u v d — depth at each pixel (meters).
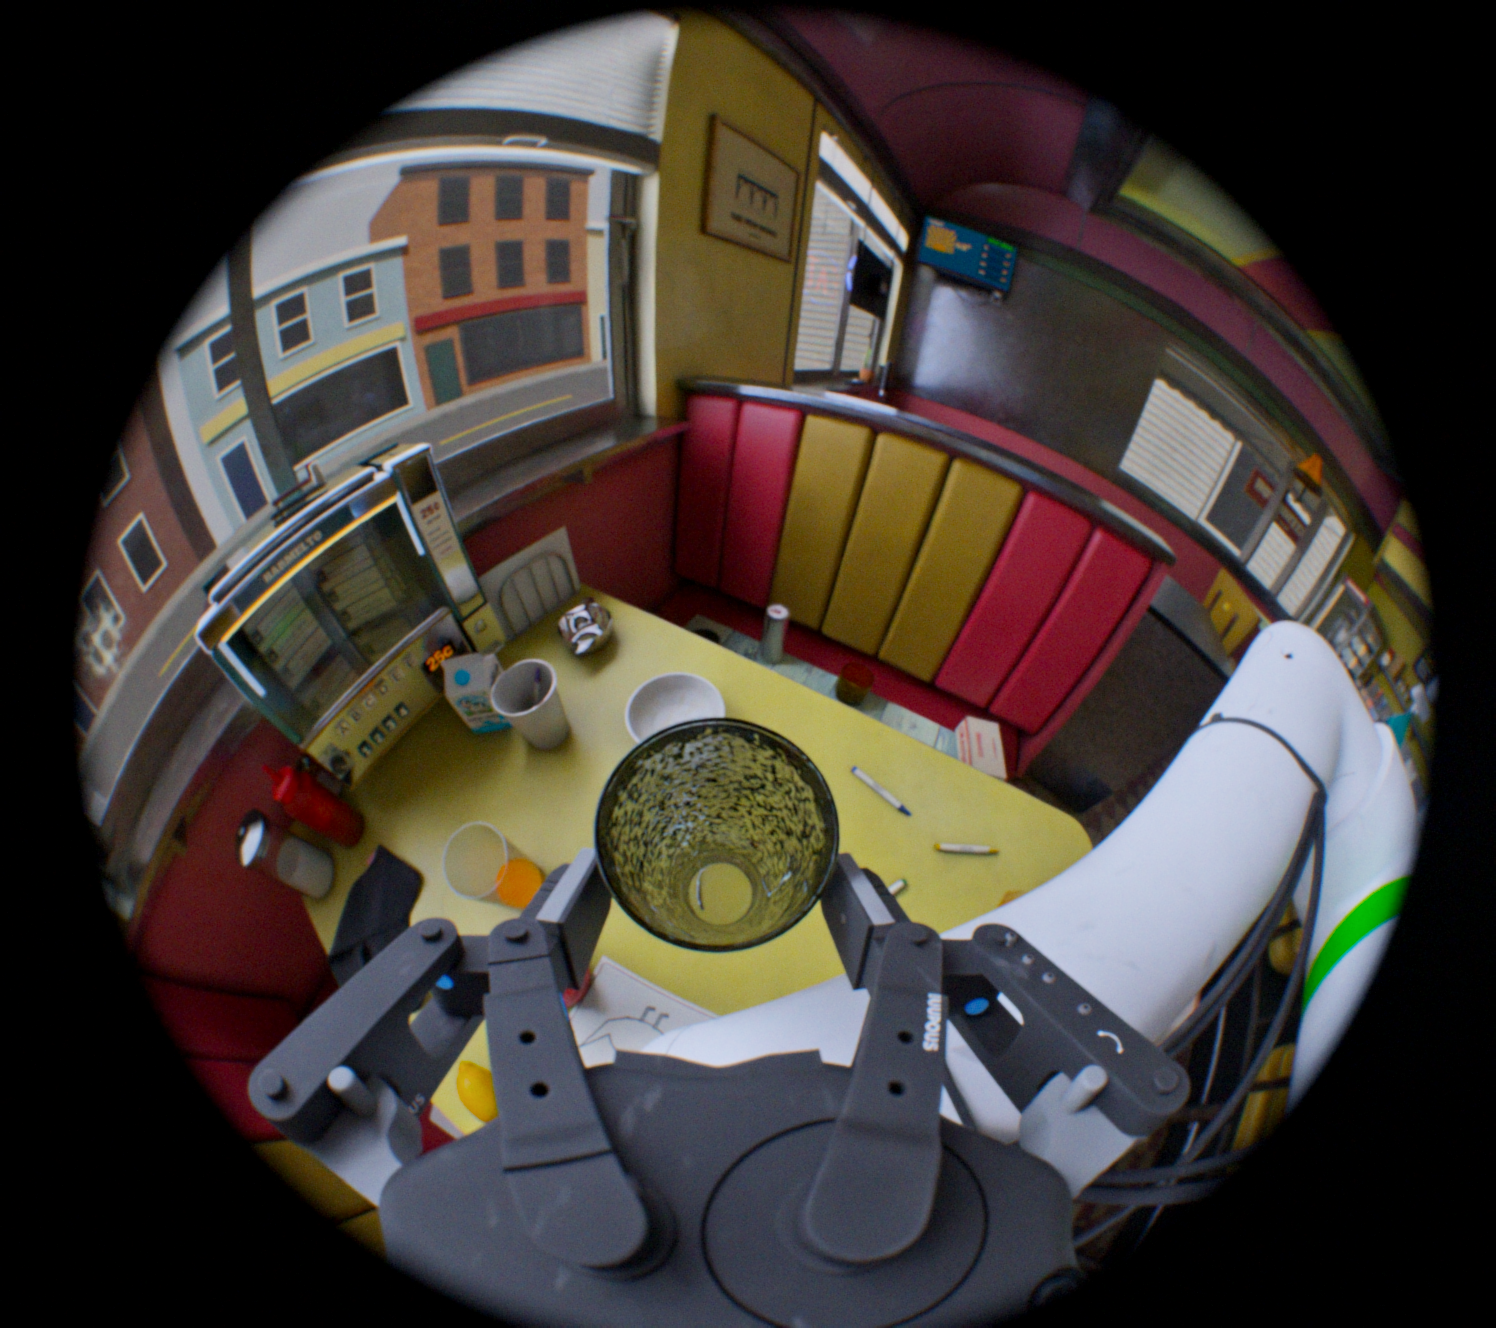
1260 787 0.067
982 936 0.063
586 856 0.095
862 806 0.428
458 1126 0.142
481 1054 0.208
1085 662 0.635
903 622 0.816
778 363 0.982
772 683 0.536
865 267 0.969
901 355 1.979
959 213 0.988
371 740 0.323
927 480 0.624
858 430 0.631
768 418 0.692
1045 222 0.750
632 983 0.289
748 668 0.551
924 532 0.695
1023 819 0.421
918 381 2.060
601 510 0.726
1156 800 0.116
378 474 0.241
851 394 1.641
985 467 0.566
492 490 0.439
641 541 0.892
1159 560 0.452
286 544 0.165
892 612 0.826
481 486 0.452
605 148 0.181
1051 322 1.278
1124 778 0.972
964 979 0.058
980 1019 0.056
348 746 0.293
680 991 0.290
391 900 0.278
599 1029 0.255
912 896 0.361
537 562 0.530
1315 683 0.056
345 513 0.211
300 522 0.176
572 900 0.075
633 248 0.426
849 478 0.695
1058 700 0.711
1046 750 1.376
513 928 0.058
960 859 0.388
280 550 0.161
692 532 0.949
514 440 0.518
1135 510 1.737
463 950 0.054
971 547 0.653
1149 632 0.736
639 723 0.455
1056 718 0.725
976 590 0.695
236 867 0.184
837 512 0.749
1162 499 1.571
